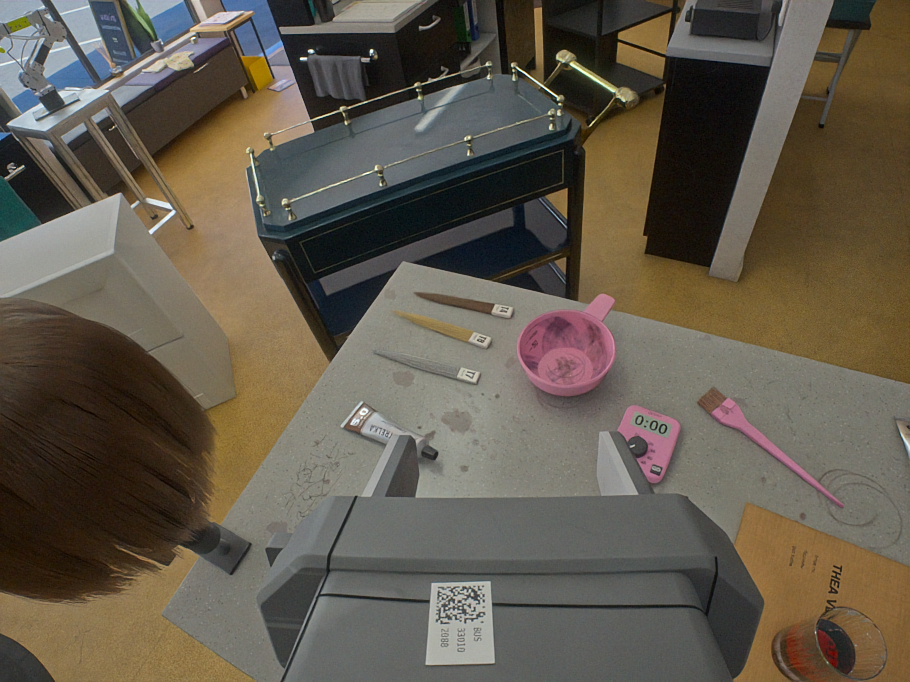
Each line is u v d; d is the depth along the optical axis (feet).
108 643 4.555
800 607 1.602
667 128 5.374
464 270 5.262
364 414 2.315
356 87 6.745
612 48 9.842
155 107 10.025
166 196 8.215
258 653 1.760
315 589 0.364
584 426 2.176
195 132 11.384
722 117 5.012
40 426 0.919
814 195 7.202
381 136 4.543
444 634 0.299
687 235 6.339
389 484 0.508
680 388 2.221
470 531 0.377
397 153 4.311
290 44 6.858
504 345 2.503
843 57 7.662
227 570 1.948
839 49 10.074
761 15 4.975
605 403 2.230
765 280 6.305
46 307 1.144
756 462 1.960
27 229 6.295
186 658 4.405
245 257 8.021
